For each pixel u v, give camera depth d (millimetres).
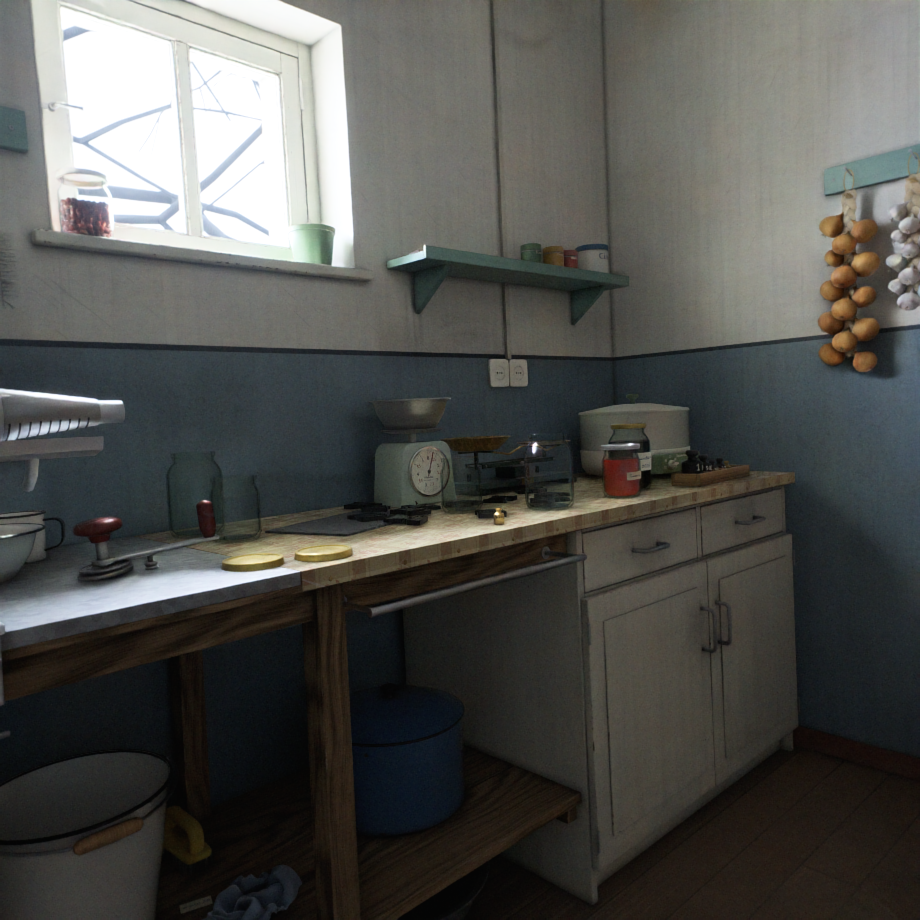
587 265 2437
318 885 1208
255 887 1307
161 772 1282
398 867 1377
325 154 1989
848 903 1595
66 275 1477
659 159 2517
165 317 1606
